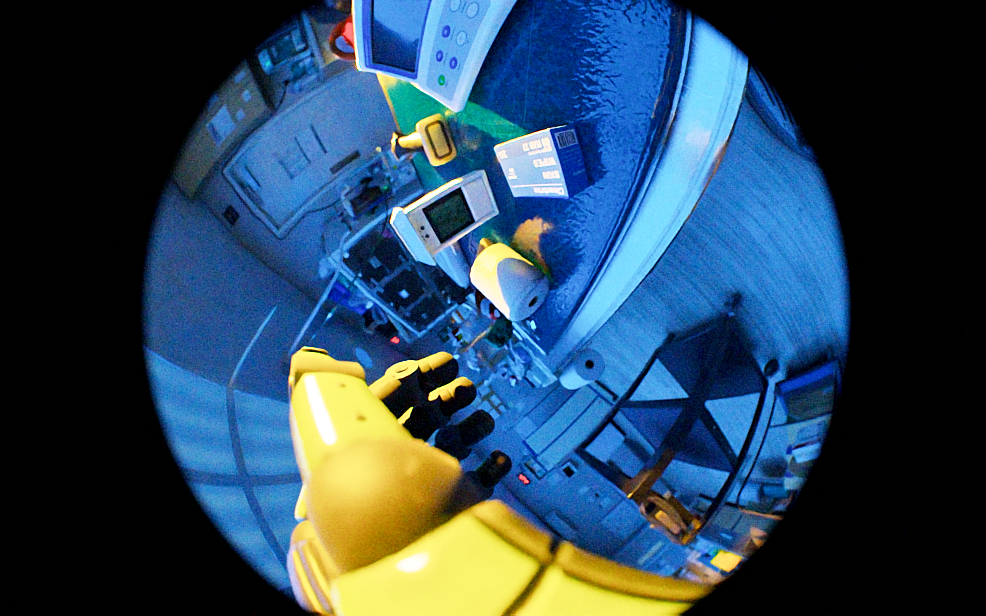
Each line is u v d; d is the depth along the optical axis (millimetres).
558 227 199
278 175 977
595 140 100
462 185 221
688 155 70
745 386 499
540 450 2364
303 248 1659
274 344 1089
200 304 364
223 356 492
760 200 246
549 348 500
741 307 543
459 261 561
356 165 1525
